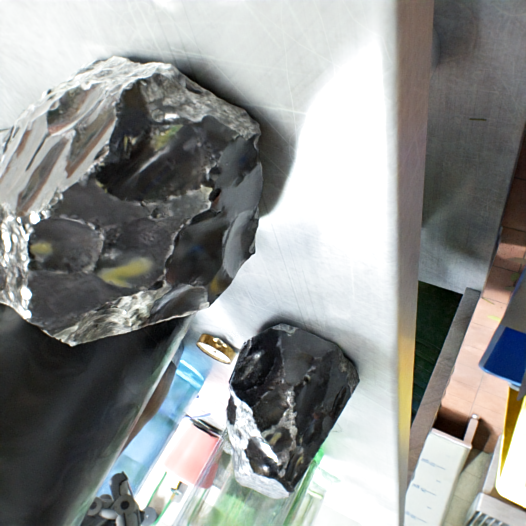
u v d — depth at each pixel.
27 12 0.224
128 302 0.207
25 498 0.262
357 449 0.599
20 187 0.184
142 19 0.193
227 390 0.684
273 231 0.276
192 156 0.190
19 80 0.276
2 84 0.289
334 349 0.359
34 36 0.236
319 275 0.292
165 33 0.193
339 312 0.319
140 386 0.326
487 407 2.521
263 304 0.370
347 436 0.571
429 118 1.022
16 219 0.182
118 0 0.191
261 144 0.220
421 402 1.278
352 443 0.587
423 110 0.202
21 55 0.254
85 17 0.208
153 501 3.282
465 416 2.752
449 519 2.910
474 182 1.102
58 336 0.206
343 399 0.368
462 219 1.213
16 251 0.188
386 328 0.306
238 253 0.249
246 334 0.446
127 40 0.207
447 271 1.410
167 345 0.344
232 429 0.365
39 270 0.187
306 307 0.337
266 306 0.370
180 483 3.246
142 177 0.186
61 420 0.275
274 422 0.341
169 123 0.185
